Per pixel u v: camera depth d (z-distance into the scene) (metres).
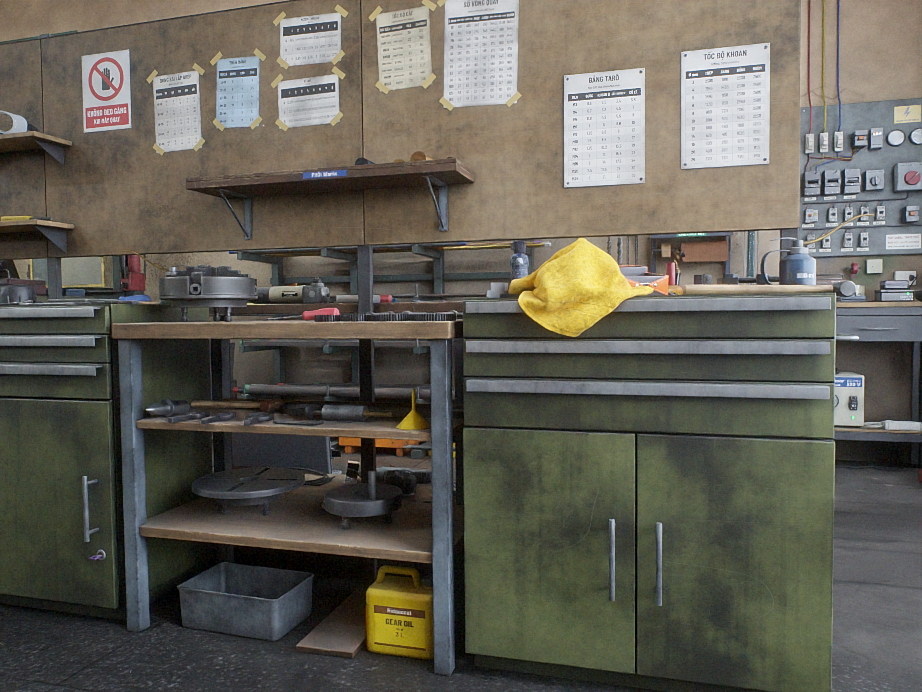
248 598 1.788
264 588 1.996
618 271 1.476
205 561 2.240
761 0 1.764
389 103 2.050
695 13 1.809
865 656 1.674
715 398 1.431
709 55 1.801
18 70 2.419
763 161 1.777
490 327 1.555
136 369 1.828
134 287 4.636
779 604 1.412
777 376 1.397
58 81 2.374
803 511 1.392
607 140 1.881
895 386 3.766
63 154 2.379
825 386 1.355
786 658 1.412
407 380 4.538
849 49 3.757
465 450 1.581
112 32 2.305
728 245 3.917
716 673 1.451
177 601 2.039
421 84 2.019
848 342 3.820
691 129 1.821
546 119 1.926
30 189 2.426
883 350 3.774
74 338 1.828
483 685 1.563
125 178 2.315
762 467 1.410
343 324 1.629
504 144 1.961
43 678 1.610
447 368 1.577
